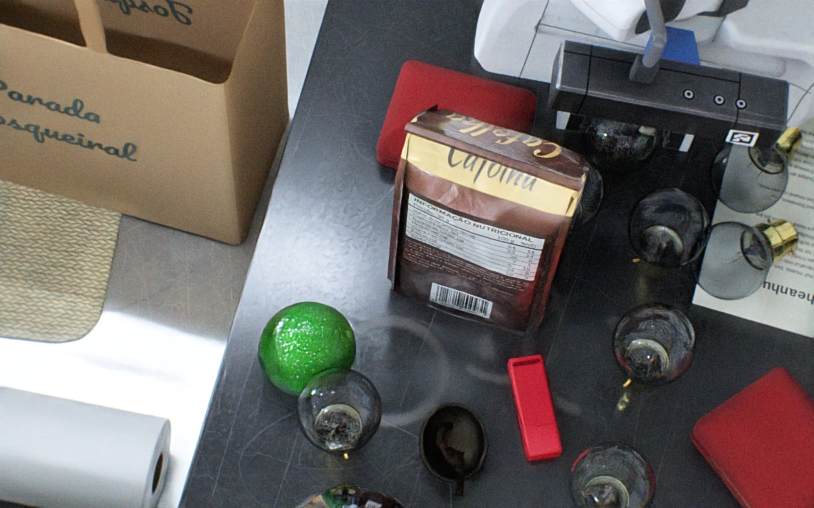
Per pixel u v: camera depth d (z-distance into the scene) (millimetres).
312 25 1454
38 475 1203
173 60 1389
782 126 902
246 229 1353
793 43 938
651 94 900
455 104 1018
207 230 1351
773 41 937
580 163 883
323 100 1055
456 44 1078
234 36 1329
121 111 1211
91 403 1242
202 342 1326
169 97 1172
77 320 1325
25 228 1356
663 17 882
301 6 1462
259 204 1379
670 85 903
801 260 1024
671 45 922
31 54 1173
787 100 909
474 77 1033
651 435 973
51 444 1203
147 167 1280
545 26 959
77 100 1215
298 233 1016
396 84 1038
